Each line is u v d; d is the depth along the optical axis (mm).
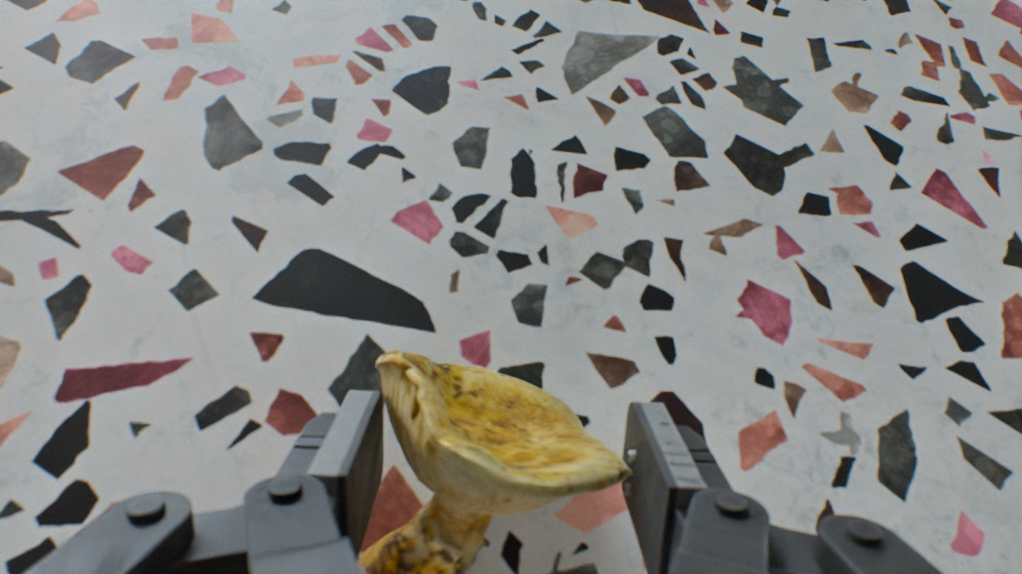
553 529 170
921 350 210
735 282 211
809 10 276
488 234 207
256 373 178
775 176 233
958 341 213
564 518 172
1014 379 209
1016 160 253
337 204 205
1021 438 200
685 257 213
